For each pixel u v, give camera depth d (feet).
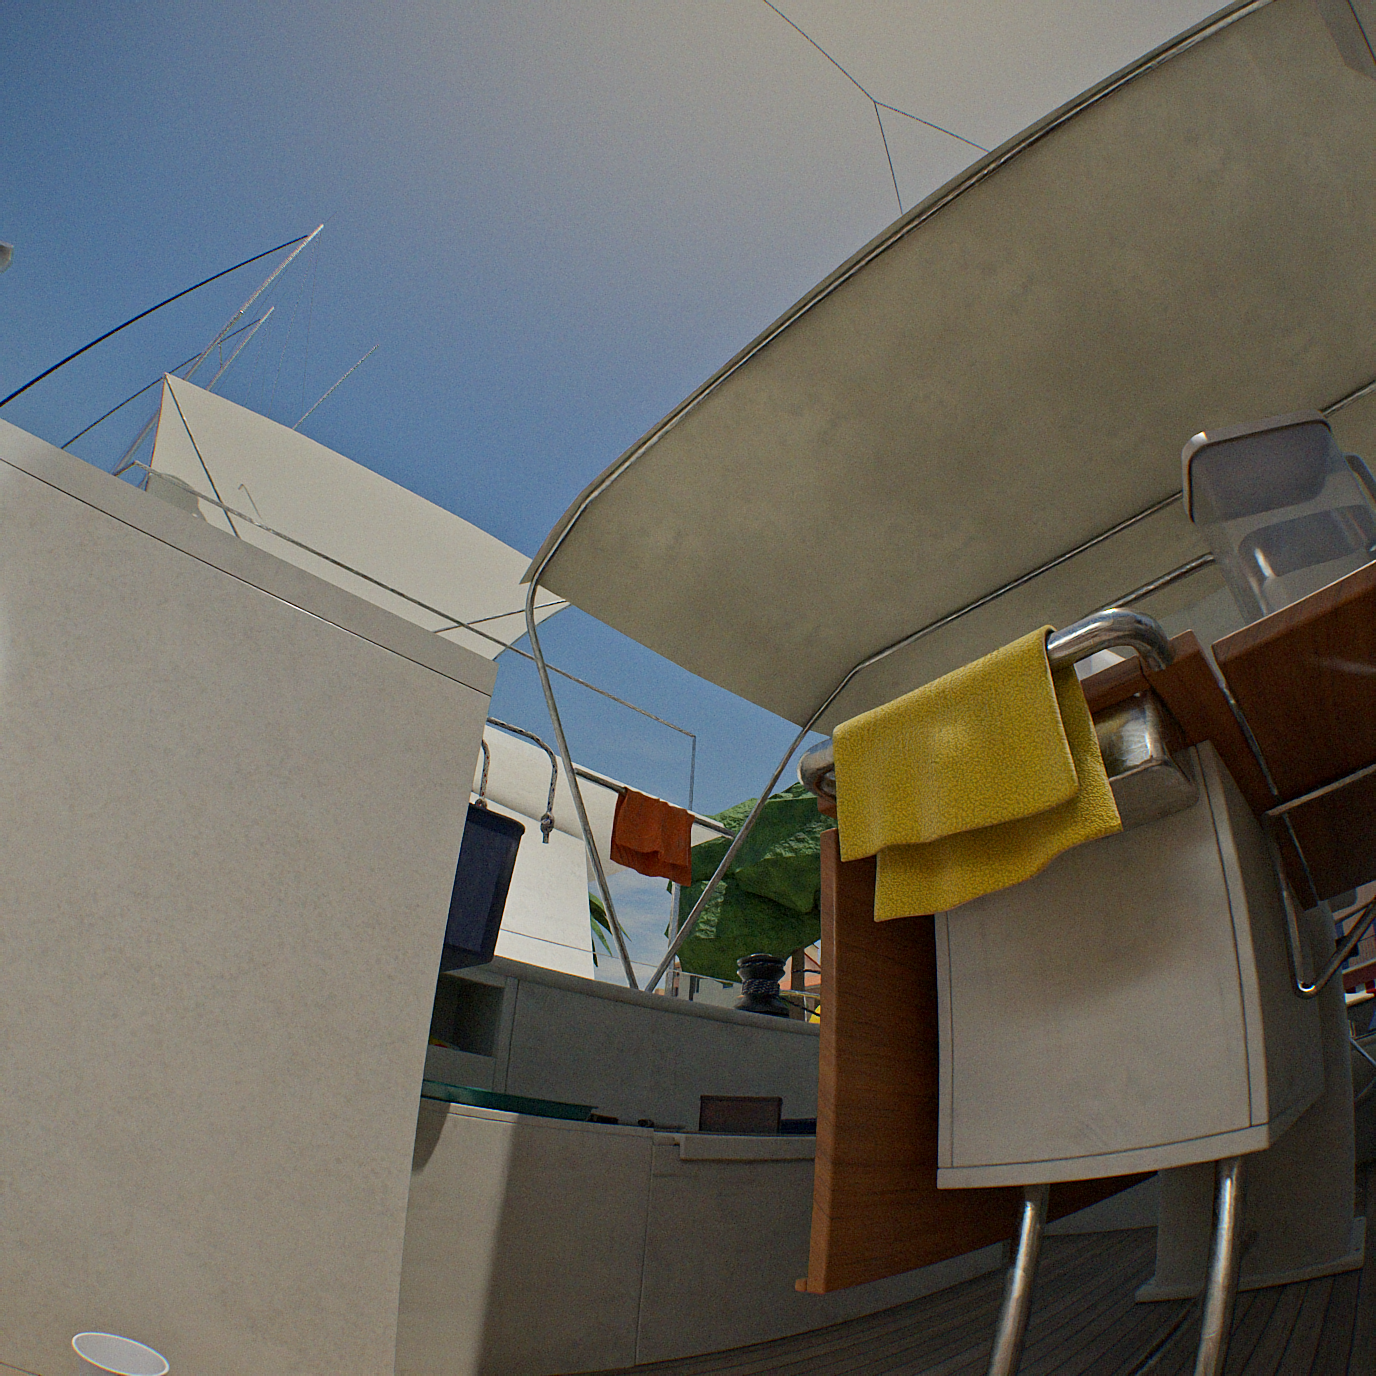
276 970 2.206
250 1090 1.972
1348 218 3.100
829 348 5.326
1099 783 1.396
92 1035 1.698
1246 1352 1.597
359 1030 2.308
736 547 7.231
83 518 2.230
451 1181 2.751
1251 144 3.012
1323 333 4.055
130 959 1.886
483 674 3.236
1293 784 1.926
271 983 2.177
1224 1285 1.125
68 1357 1.083
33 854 1.776
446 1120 2.871
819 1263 1.596
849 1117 1.844
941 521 6.660
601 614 7.512
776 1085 6.212
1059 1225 5.885
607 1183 3.199
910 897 1.662
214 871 2.194
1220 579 7.275
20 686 1.906
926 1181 1.938
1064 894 1.922
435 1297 2.432
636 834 7.016
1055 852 1.393
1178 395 5.019
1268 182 3.190
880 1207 1.780
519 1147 3.020
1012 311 4.766
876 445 6.015
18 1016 1.548
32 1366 0.974
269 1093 2.009
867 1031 2.021
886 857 1.762
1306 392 4.614
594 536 7.130
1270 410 4.895
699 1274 3.244
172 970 1.968
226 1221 1.705
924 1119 2.037
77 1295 1.236
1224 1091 1.299
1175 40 2.573
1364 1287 1.620
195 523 2.561
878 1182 1.814
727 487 6.617
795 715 8.919
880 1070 1.994
